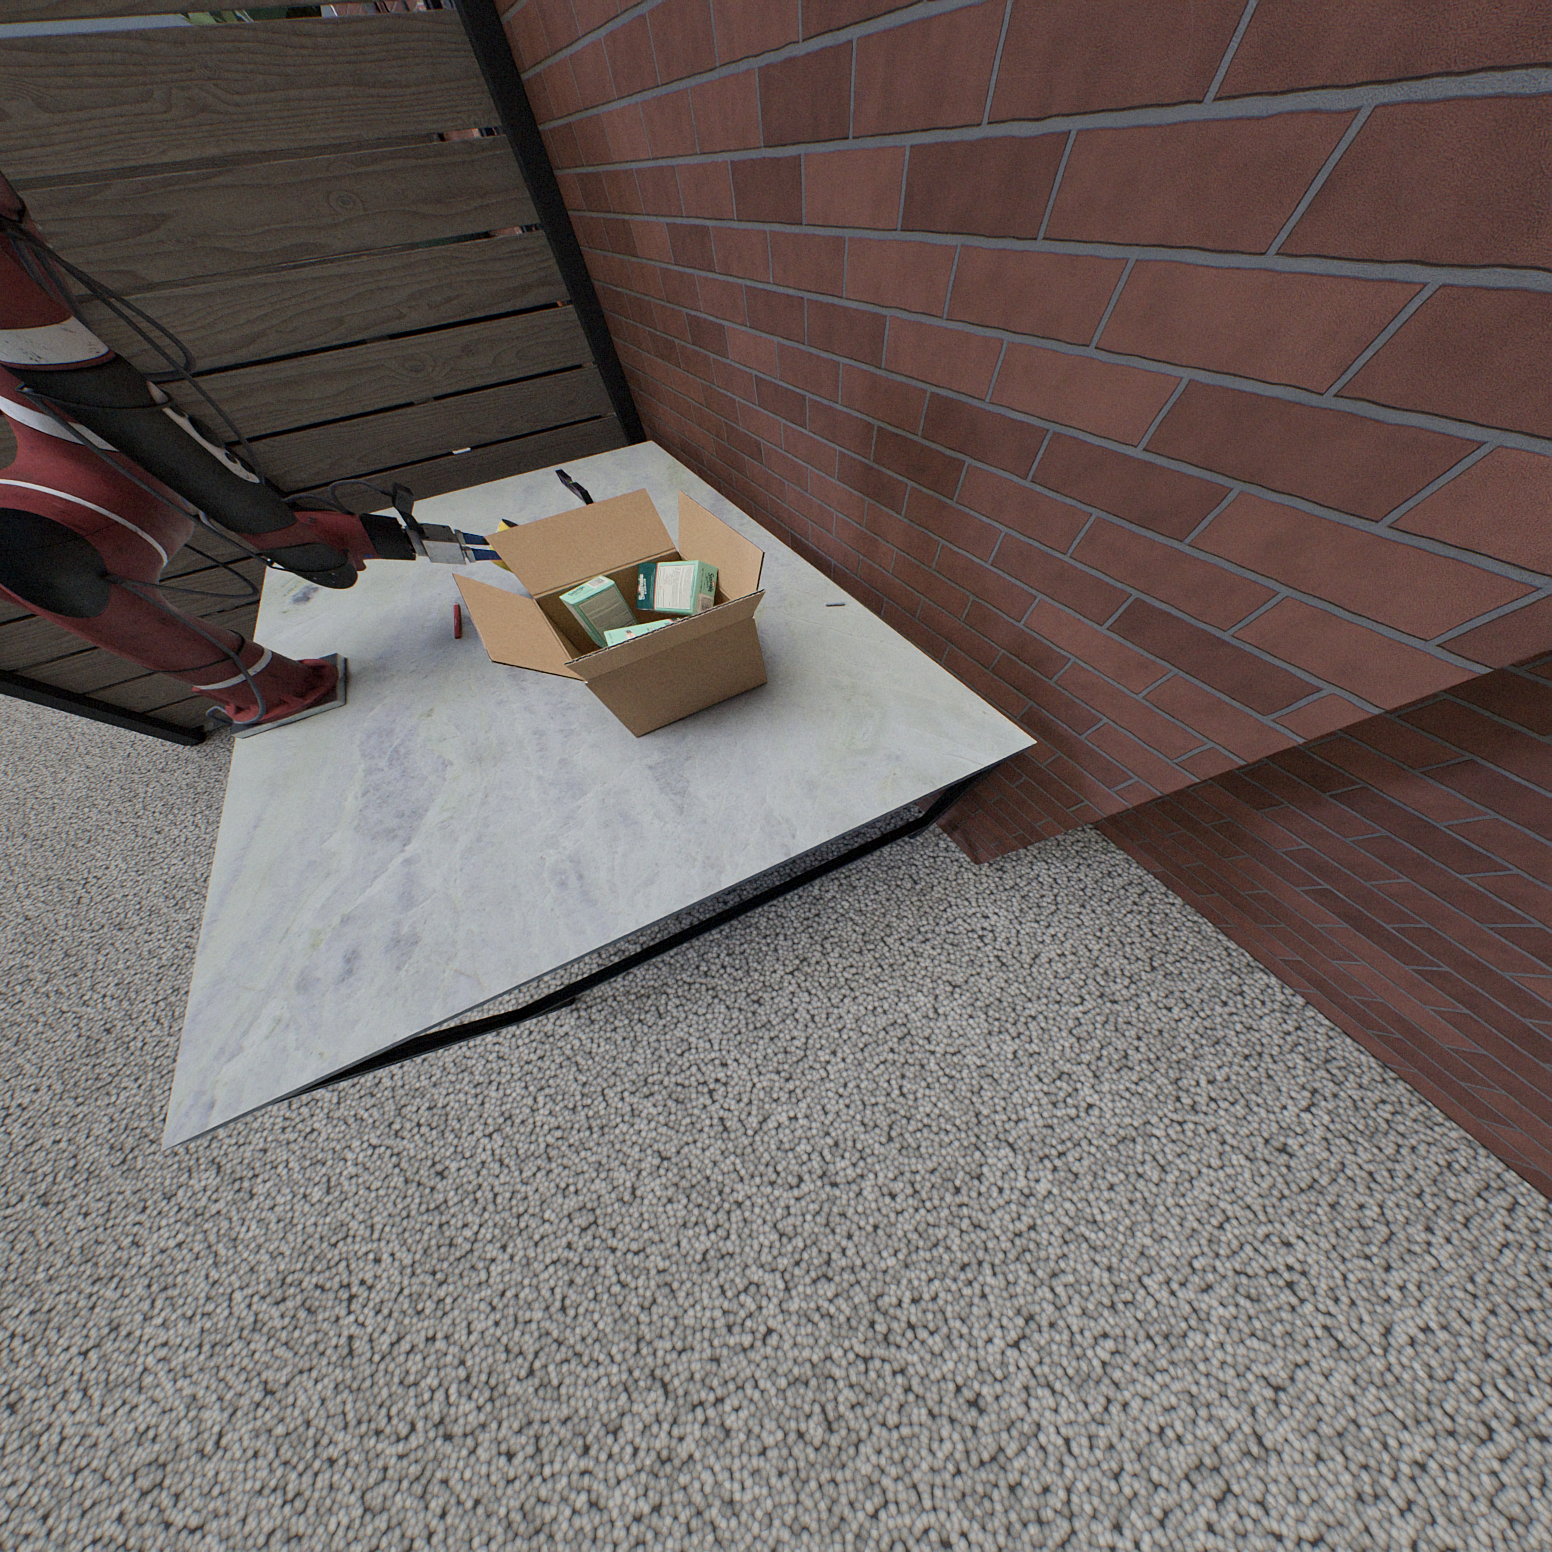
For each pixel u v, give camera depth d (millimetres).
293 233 958
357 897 572
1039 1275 807
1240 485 345
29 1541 725
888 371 557
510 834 609
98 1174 998
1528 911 613
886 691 708
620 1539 685
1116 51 279
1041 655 612
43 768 1766
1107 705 567
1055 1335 767
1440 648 307
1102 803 677
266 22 777
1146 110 282
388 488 1400
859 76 403
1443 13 200
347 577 661
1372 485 292
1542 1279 761
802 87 450
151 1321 859
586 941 518
